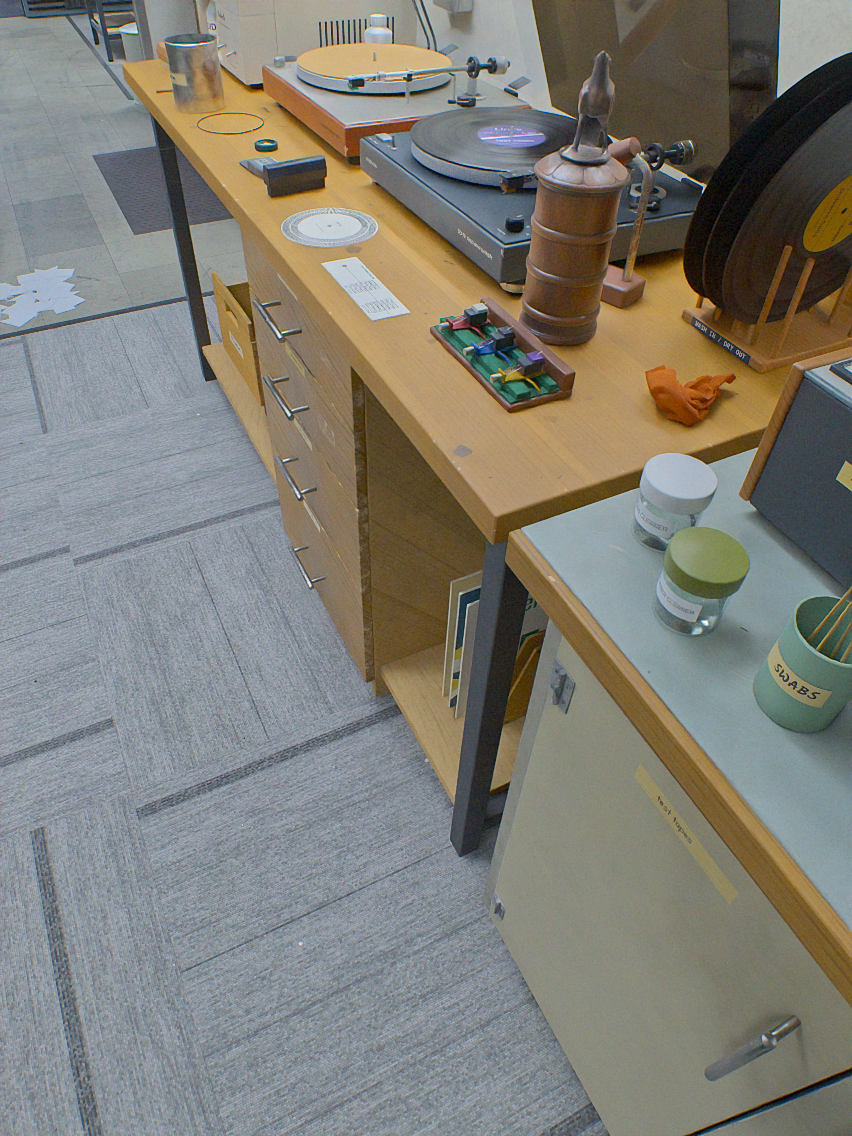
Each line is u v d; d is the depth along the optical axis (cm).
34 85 462.1
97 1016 112.8
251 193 116.3
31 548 180.9
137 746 145.2
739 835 48.3
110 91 452.8
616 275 94.3
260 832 134.3
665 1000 70.5
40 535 184.1
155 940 120.9
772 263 79.6
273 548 183.3
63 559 178.7
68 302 264.4
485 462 71.6
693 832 57.1
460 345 84.2
